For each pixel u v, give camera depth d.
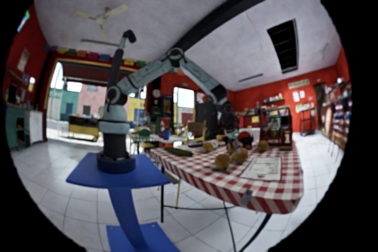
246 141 0.588
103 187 0.186
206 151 0.577
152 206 0.738
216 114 3.269
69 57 1.918
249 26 1.513
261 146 0.438
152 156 0.610
